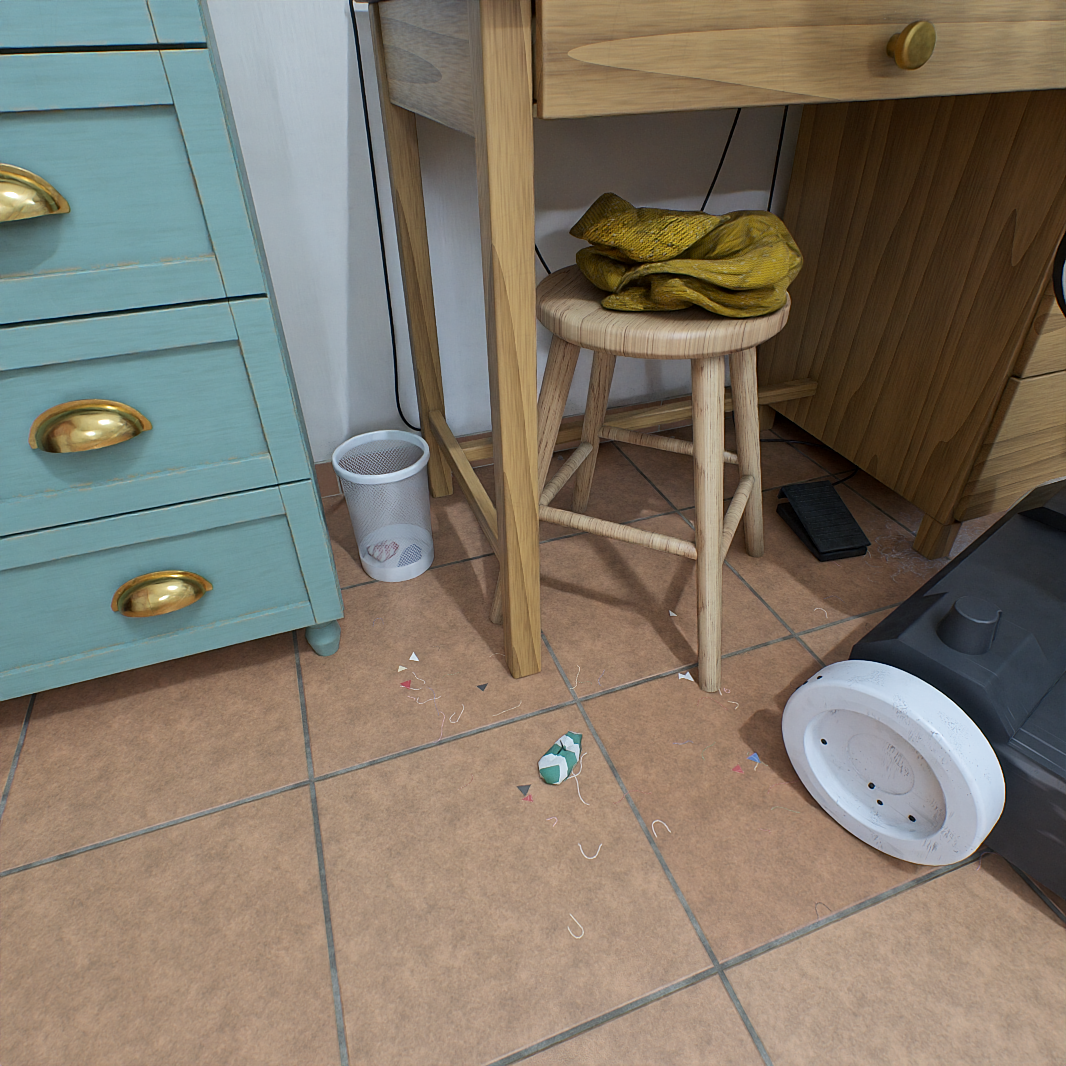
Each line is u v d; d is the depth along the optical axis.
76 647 0.783
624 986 0.621
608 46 0.526
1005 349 0.906
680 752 0.819
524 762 0.812
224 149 0.571
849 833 0.734
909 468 1.096
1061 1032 0.587
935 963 0.631
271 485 0.755
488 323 0.659
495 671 0.928
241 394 0.692
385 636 0.985
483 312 1.198
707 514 0.795
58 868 0.719
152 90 0.536
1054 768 0.597
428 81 0.705
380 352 1.175
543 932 0.659
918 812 0.667
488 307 0.648
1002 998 0.608
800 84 0.592
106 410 0.641
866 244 1.082
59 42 0.503
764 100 0.589
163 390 0.665
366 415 1.229
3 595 0.722
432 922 0.669
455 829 0.746
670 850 0.722
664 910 0.674
